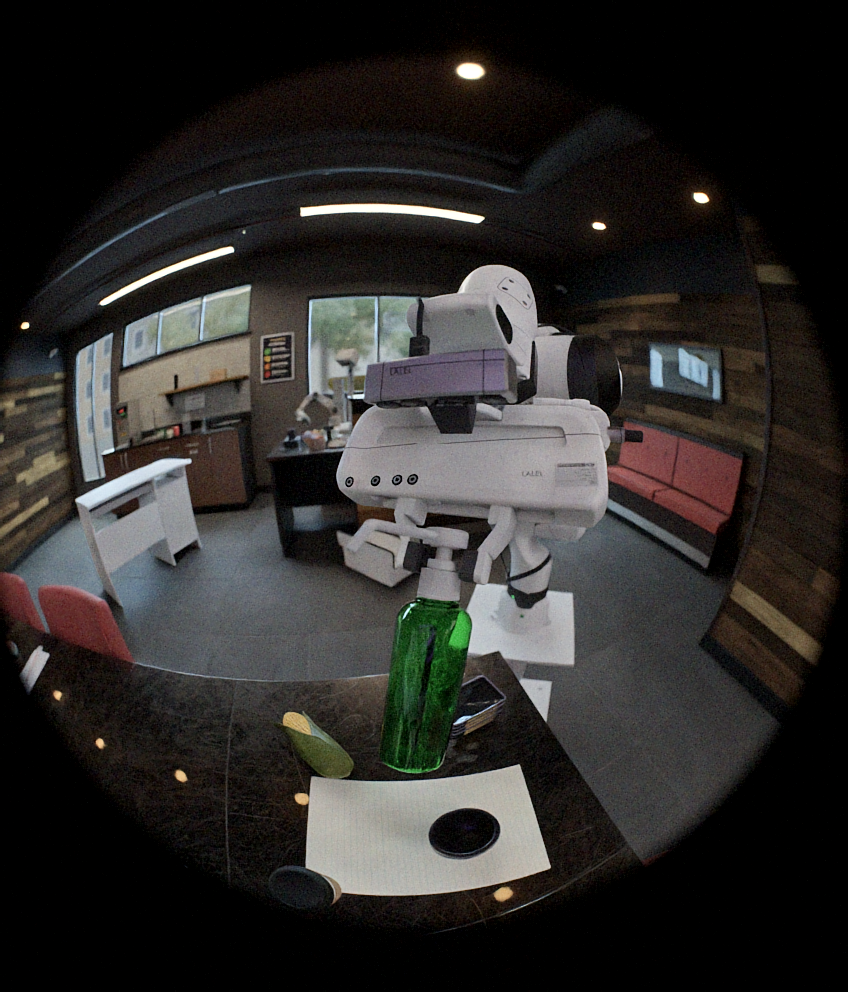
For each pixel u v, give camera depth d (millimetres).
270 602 1797
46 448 1899
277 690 458
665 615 1440
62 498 2363
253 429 3504
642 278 2128
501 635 843
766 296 431
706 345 1652
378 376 194
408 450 241
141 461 2659
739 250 752
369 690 485
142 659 1061
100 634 390
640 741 723
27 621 273
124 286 1720
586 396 287
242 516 3053
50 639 280
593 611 1642
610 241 2127
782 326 409
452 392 171
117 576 1709
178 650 1235
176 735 284
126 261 1388
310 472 2796
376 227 2607
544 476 188
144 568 1917
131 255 1349
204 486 2981
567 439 192
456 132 944
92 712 207
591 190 1305
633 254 2084
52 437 2040
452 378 171
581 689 1120
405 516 231
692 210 829
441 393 175
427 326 208
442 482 217
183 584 1832
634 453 2808
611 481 2856
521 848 168
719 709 624
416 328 192
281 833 182
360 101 589
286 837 177
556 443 197
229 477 3035
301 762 321
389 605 1842
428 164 1138
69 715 153
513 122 736
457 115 750
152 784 159
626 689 1034
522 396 240
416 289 3439
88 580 1511
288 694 454
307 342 3397
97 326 2197
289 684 477
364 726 408
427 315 199
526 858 148
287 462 2718
